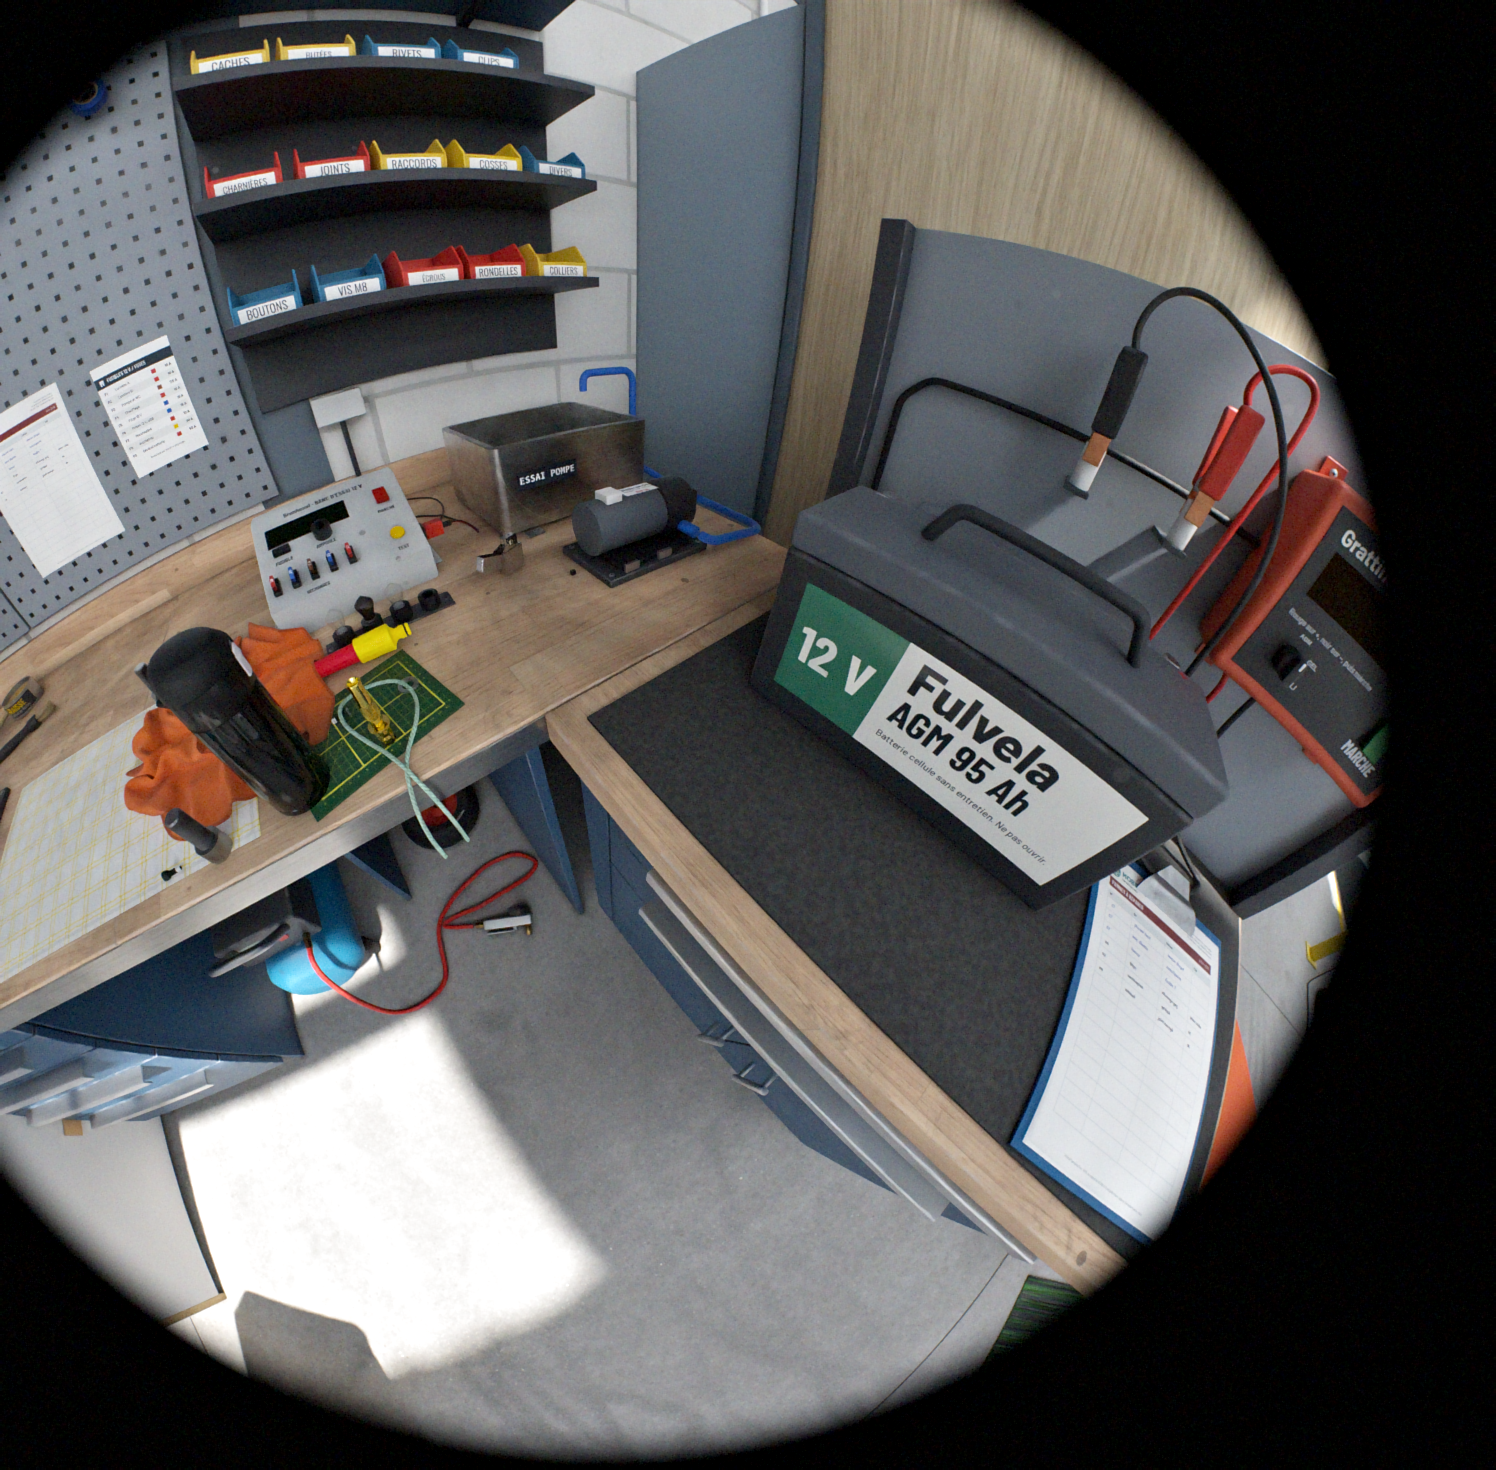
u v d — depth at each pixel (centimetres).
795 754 35.5
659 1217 50.8
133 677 44.3
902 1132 16.2
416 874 111.2
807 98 28.9
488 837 120.7
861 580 26.4
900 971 21.9
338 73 19.3
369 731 37.8
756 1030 33.8
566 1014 86.1
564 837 121.0
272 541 48.0
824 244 45.4
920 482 39.4
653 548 58.2
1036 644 17.9
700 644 46.4
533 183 44.5
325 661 42.0
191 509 55.5
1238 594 13.1
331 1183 49.3
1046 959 19.6
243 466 58.2
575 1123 67.3
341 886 91.3
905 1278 29.1
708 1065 76.1
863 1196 47.5
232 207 25.2
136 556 51.7
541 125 45.3
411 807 35.6
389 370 65.5
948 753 25.7
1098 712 15.6
